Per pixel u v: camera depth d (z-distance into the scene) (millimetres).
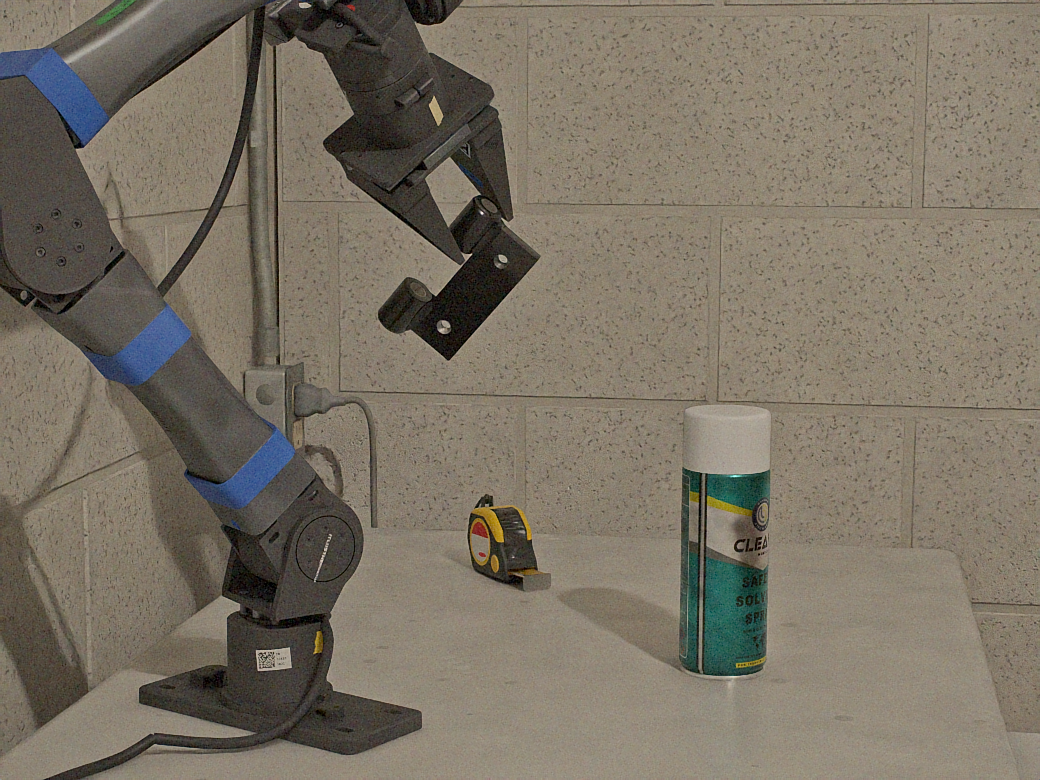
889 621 1500
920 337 1954
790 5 1935
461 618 1503
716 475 1314
